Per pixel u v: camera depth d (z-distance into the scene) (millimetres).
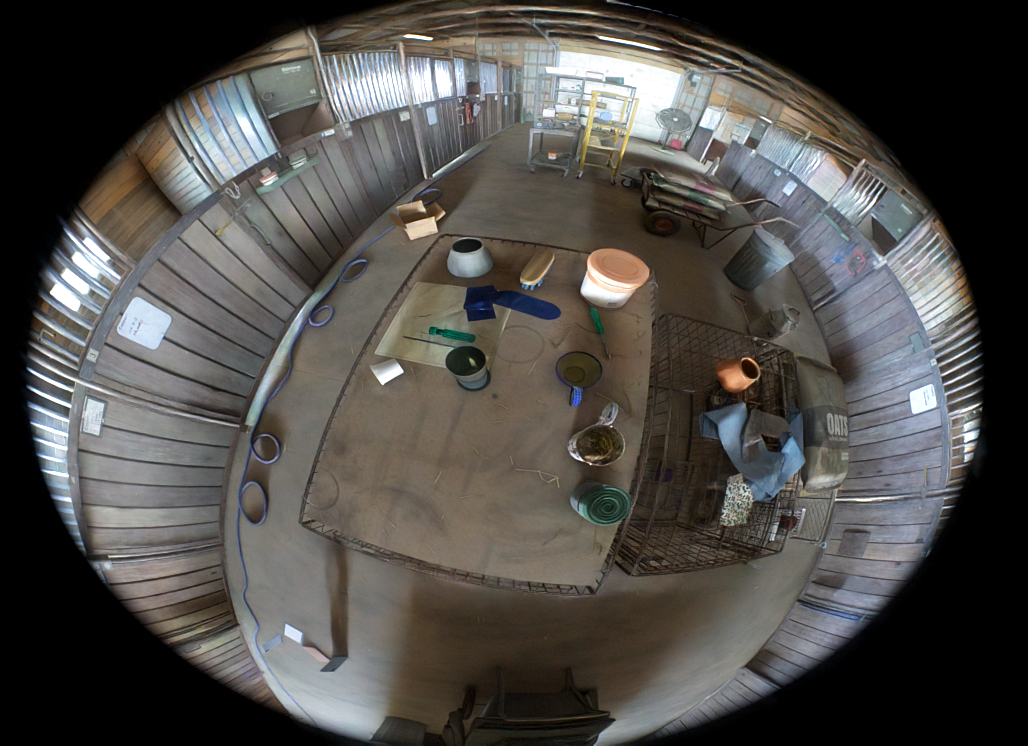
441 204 2169
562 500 522
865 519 563
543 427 586
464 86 1669
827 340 1588
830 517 953
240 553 924
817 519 979
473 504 519
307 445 1295
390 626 847
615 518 404
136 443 499
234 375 1179
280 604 797
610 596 963
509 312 701
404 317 696
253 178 732
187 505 753
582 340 671
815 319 1737
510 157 2797
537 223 2015
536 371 638
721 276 1847
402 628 848
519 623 900
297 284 1497
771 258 1319
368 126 1178
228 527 1009
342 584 959
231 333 1091
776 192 1813
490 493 529
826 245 1359
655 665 599
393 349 659
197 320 835
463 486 535
